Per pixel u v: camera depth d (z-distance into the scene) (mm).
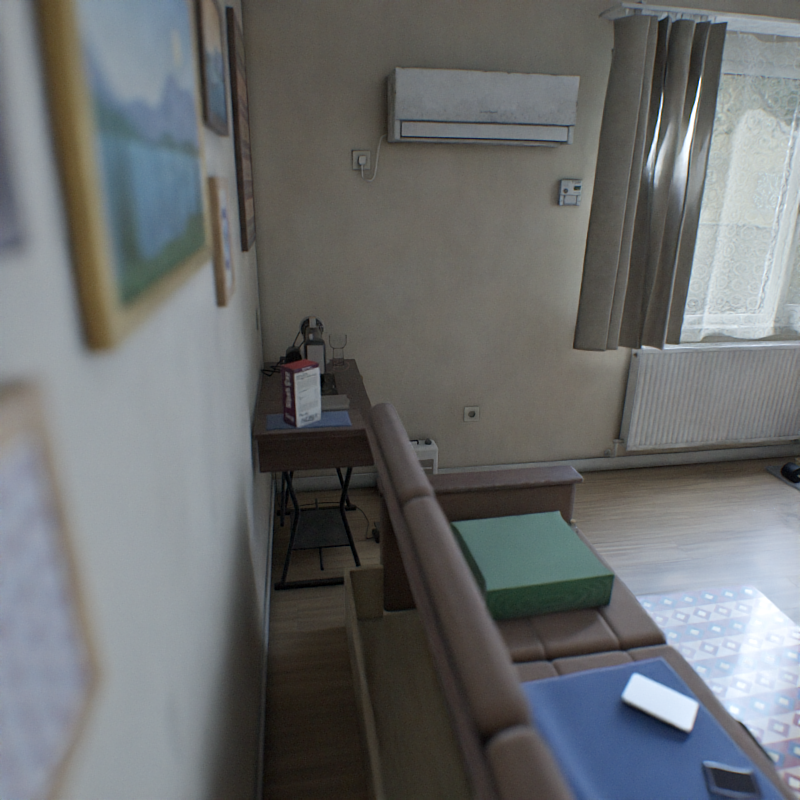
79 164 458
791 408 3502
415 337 3098
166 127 775
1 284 362
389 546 2166
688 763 1296
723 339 3403
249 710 1582
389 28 2590
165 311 824
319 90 2631
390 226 2886
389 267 2953
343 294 2961
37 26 423
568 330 3225
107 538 537
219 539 1225
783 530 2942
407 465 1502
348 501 3080
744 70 2747
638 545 2819
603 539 2866
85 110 453
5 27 373
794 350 3369
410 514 1305
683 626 2287
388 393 3180
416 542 1214
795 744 1783
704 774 1270
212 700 1030
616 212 2712
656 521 3022
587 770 1277
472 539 1940
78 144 453
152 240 677
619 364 3347
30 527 341
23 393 334
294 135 2678
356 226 2860
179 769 754
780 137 2921
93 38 487
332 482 3292
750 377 3378
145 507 672
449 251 2974
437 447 3198
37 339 411
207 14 1218
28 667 327
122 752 538
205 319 1183
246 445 1914
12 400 322
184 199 889
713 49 2565
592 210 2750
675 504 3184
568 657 1637
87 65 471
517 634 1686
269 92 2601
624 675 1538
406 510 1328
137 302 590
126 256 569
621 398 3425
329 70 2610
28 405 342
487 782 727
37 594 345
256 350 2572
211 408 1208
